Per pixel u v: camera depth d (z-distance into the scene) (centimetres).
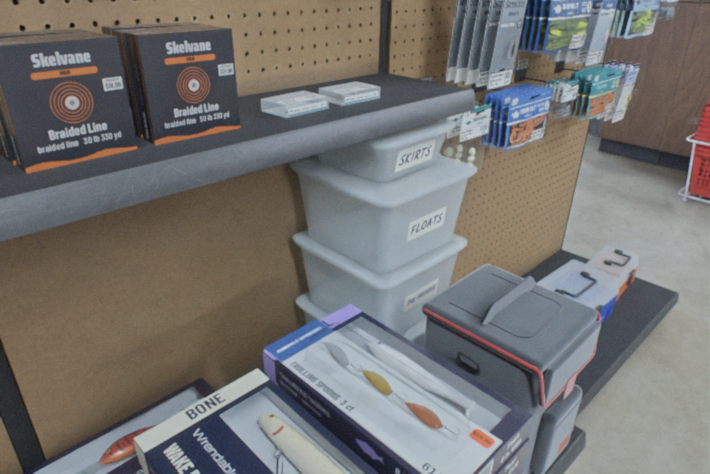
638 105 303.9
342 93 71.6
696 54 275.8
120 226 70.9
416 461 54.8
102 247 70.2
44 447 74.4
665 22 281.5
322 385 64.6
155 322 80.1
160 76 53.2
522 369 66.7
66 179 46.4
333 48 85.8
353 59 89.6
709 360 155.2
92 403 77.4
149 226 73.9
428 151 81.3
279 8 76.3
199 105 57.2
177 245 78.1
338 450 56.2
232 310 90.2
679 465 122.1
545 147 152.9
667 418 134.9
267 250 91.0
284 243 93.3
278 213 89.9
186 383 88.7
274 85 80.3
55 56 46.1
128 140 53.3
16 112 45.4
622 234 228.6
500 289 79.1
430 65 104.3
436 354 77.0
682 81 284.2
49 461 72.4
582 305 75.5
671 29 280.5
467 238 139.2
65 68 47.0
